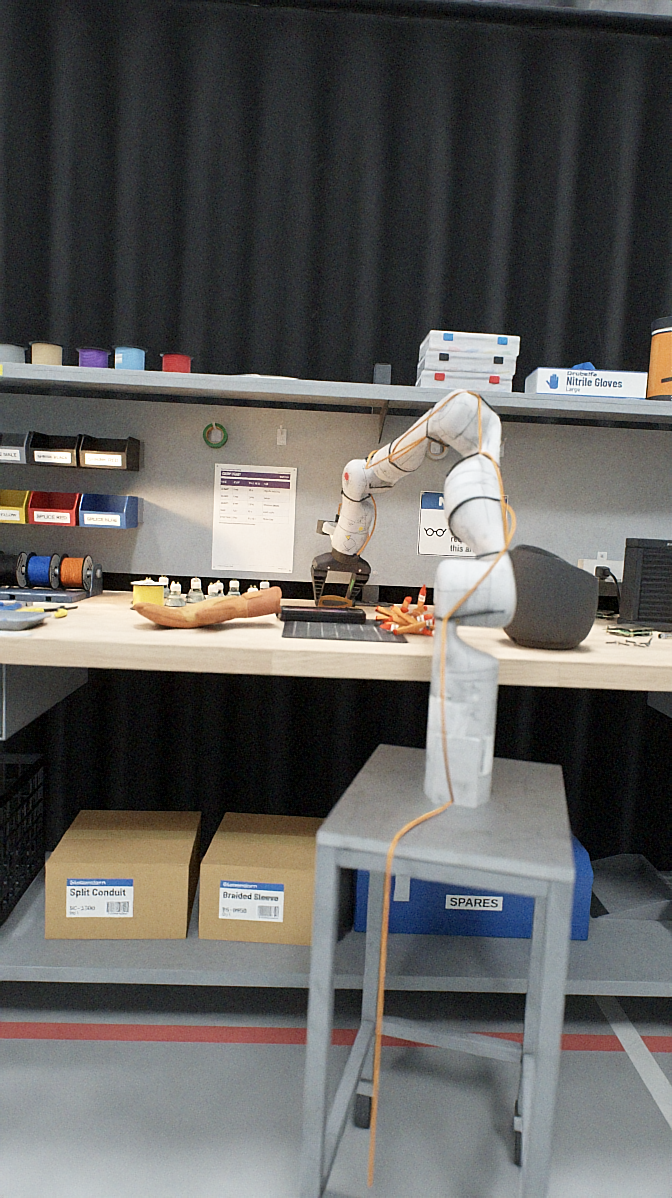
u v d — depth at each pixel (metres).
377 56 1.957
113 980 1.446
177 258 2.021
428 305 2.013
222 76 1.933
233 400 2.055
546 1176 0.893
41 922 1.592
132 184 1.950
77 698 2.085
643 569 1.646
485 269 1.995
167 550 1.886
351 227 1.970
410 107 1.976
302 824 1.769
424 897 1.609
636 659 1.264
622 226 2.020
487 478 1.165
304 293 2.029
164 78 1.946
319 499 1.888
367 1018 1.329
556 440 1.895
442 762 1.035
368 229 1.997
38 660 1.188
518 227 2.043
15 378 1.724
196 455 1.865
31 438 1.722
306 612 1.503
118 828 1.695
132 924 1.542
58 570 1.764
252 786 2.122
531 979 1.253
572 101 1.986
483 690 1.023
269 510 1.884
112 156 1.989
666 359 1.728
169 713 2.146
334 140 1.989
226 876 1.544
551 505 1.911
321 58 1.968
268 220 1.983
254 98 1.979
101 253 2.002
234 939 1.557
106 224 2.001
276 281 1.979
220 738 2.148
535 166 2.006
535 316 2.023
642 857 1.961
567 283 2.062
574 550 1.925
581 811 2.220
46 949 1.495
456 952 1.557
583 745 2.191
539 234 2.005
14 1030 1.553
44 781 1.804
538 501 1.909
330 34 1.959
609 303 2.020
